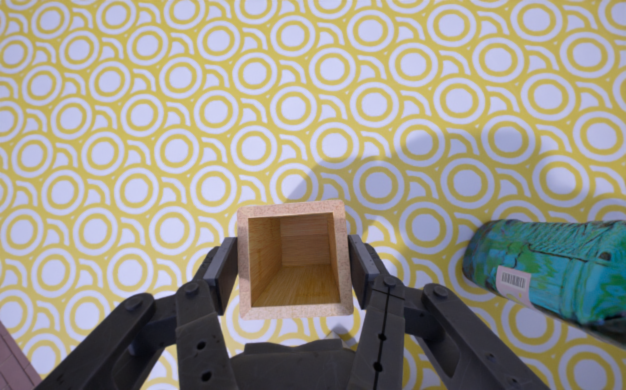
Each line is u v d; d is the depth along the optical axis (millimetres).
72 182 263
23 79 285
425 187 236
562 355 210
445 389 213
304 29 267
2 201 266
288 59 264
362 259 109
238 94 263
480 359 64
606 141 229
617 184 224
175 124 263
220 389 52
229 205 248
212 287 95
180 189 254
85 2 292
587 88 237
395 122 246
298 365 63
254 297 131
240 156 253
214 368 56
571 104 236
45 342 243
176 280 242
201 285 90
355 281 115
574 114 235
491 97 242
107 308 243
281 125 255
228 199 248
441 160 238
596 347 209
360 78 255
